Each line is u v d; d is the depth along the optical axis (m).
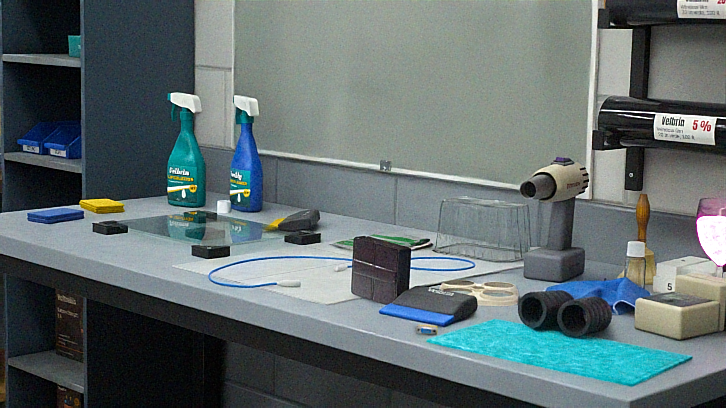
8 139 3.524
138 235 2.778
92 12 3.213
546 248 2.449
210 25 3.397
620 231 2.563
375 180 3.024
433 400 1.950
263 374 3.369
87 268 2.527
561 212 2.428
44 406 3.702
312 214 2.896
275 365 3.333
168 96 3.193
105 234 2.774
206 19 3.406
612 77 2.545
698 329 2.006
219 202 3.097
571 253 2.413
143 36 3.327
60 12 3.589
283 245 2.699
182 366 3.541
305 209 3.181
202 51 3.429
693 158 2.436
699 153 2.321
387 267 2.161
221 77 3.384
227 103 3.376
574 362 1.834
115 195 3.324
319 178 3.157
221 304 2.245
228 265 2.450
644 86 2.480
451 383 1.922
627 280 2.280
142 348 3.440
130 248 2.630
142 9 3.315
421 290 2.149
